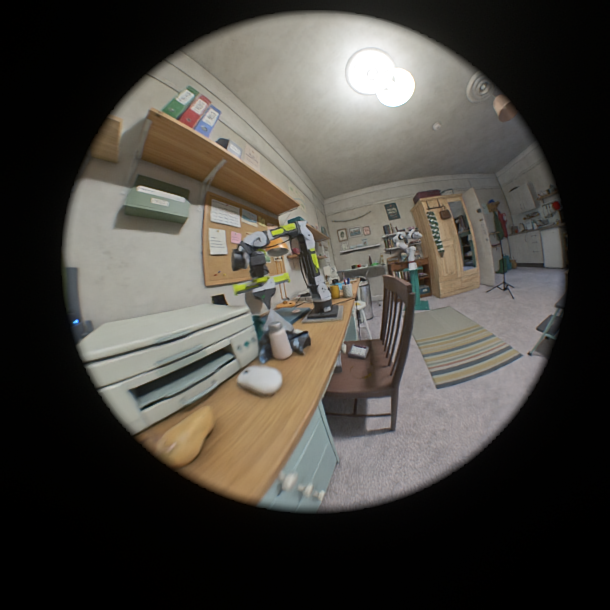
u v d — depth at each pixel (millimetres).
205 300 480
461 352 536
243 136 767
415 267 1761
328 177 2227
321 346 340
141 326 116
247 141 829
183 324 169
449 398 276
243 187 680
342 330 420
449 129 743
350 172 2117
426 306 1629
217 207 593
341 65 346
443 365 538
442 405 264
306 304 889
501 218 1183
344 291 880
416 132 1024
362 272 2849
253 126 885
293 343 334
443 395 321
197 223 488
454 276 1581
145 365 62
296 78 474
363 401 540
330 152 1584
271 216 1112
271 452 53
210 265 531
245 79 370
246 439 65
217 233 589
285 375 226
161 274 308
